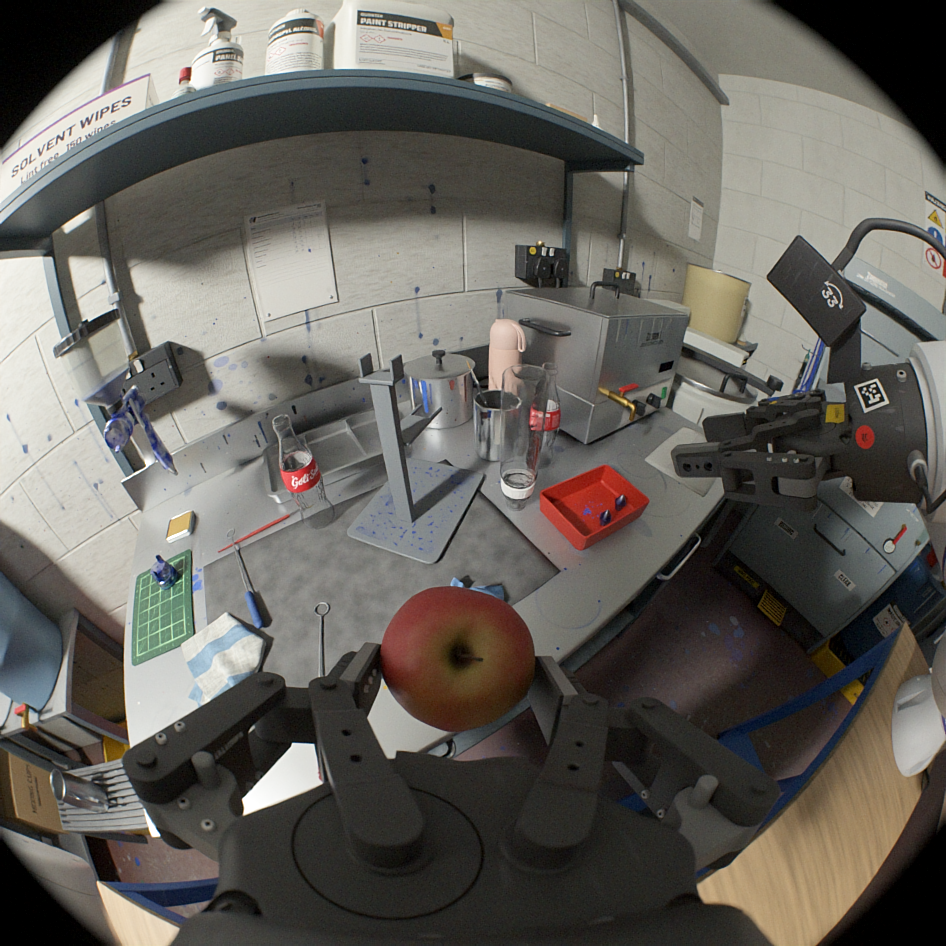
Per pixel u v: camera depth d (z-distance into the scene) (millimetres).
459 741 785
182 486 524
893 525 498
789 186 556
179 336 399
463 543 434
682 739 59
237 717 55
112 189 133
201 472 539
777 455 115
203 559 409
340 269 509
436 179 476
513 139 412
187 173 227
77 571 413
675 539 426
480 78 249
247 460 594
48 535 330
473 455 581
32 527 289
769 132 416
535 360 596
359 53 146
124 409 279
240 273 407
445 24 136
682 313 544
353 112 245
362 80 170
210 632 317
